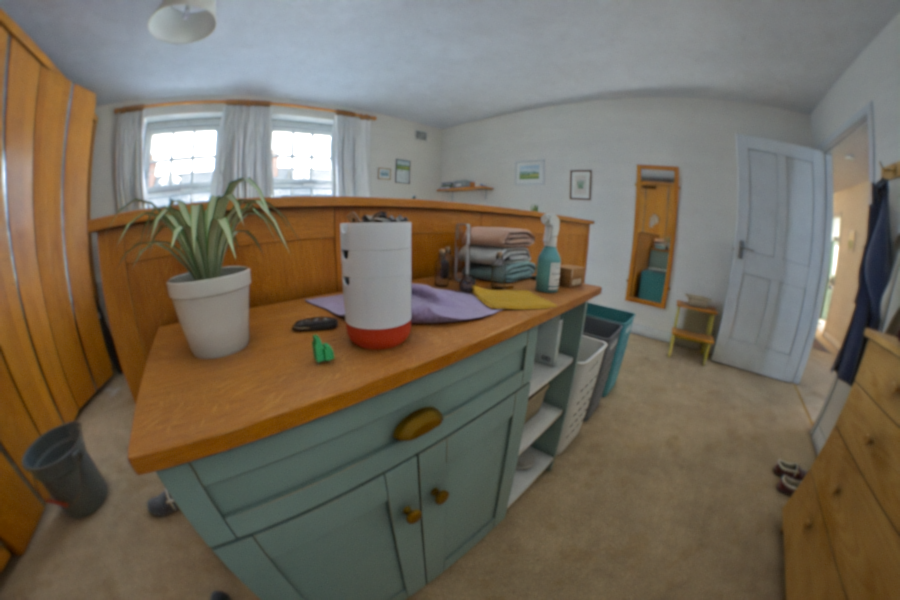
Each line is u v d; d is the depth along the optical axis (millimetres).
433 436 472
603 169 2643
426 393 437
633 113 2261
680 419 1364
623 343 1601
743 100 1397
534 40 1599
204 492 217
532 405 951
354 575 412
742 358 1812
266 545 274
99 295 1495
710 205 1982
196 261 325
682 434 1239
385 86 2501
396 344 425
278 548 288
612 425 1398
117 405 1094
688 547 621
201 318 322
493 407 594
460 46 1776
